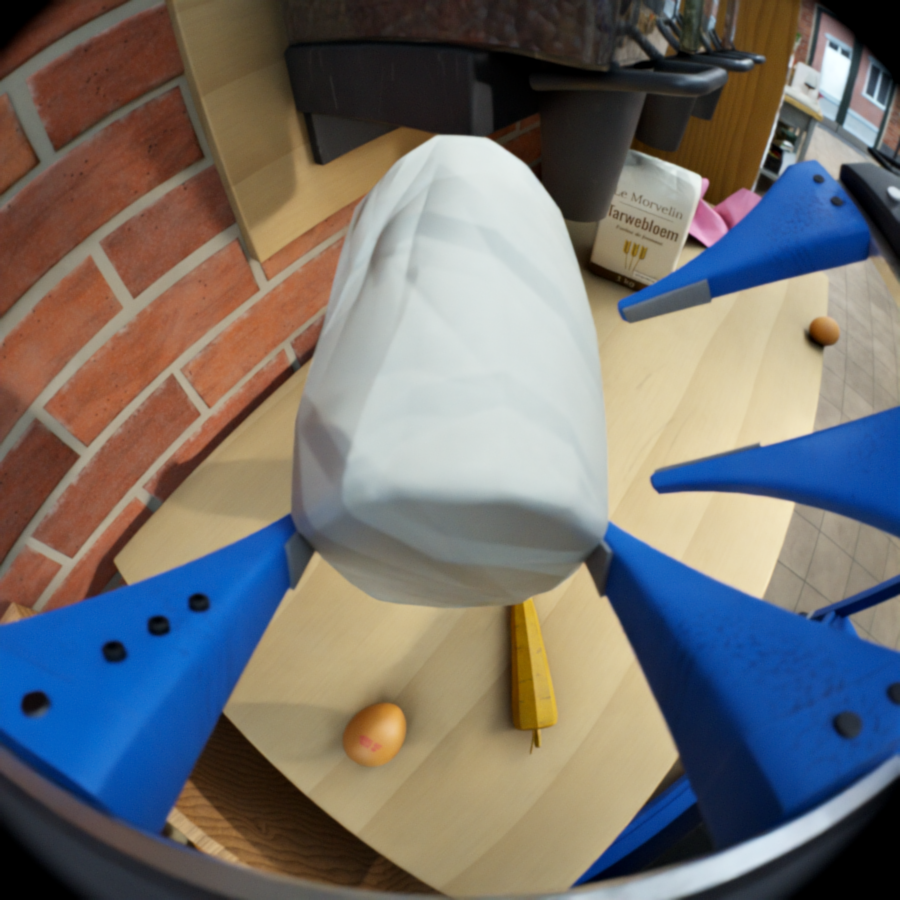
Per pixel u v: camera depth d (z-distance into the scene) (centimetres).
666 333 48.1
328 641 33.9
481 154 9.5
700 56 22.3
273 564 7.7
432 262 7.8
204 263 32.9
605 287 52.1
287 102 27.6
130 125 20.2
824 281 54.0
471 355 6.9
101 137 19.0
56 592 34.0
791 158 218.3
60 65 12.6
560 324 8.2
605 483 8.5
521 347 7.2
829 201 8.5
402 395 6.7
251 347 42.7
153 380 35.0
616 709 29.6
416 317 7.3
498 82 19.6
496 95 20.3
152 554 38.0
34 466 27.3
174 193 26.8
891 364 142.2
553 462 6.8
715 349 46.7
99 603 5.2
